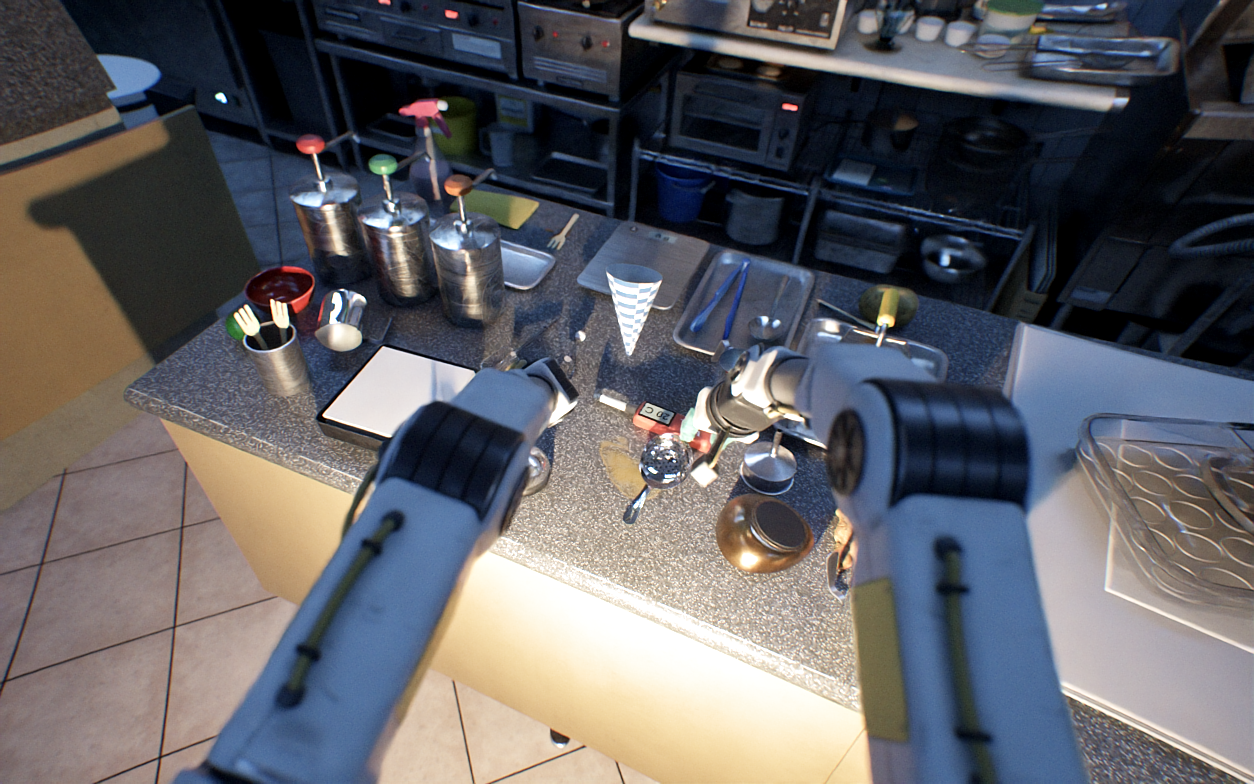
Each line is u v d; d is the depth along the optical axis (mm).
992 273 2952
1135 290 2206
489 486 446
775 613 914
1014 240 2986
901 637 353
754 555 933
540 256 1453
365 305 1258
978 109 2737
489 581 1129
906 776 340
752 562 934
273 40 3186
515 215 1556
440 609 411
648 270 1134
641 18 2423
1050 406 1164
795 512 990
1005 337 1310
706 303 1362
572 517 1009
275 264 2889
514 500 465
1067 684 849
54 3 1780
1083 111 2621
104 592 1877
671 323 1320
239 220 2310
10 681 1734
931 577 355
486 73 2796
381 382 1129
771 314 1314
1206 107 1903
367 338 1236
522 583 1085
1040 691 339
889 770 355
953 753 326
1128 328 2318
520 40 2658
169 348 2331
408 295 1321
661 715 1178
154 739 1635
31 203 1808
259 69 3375
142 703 1687
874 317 1294
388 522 420
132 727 1653
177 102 2415
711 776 1250
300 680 366
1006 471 374
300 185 1301
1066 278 2300
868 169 2580
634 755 1344
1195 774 816
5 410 1926
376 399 1103
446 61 2866
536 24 2549
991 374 1239
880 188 2472
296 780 344
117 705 1686
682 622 909
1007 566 360
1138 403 1173
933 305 1372
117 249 2010
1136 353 1285
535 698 1375
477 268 1210
